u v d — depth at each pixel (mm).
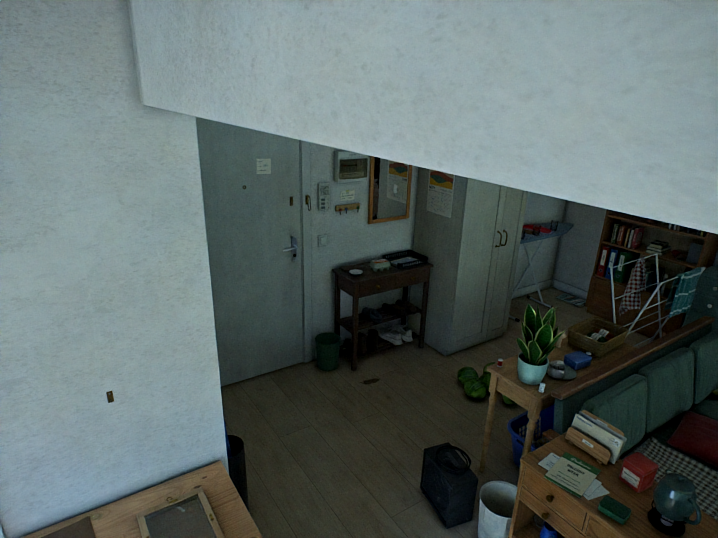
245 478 2531
